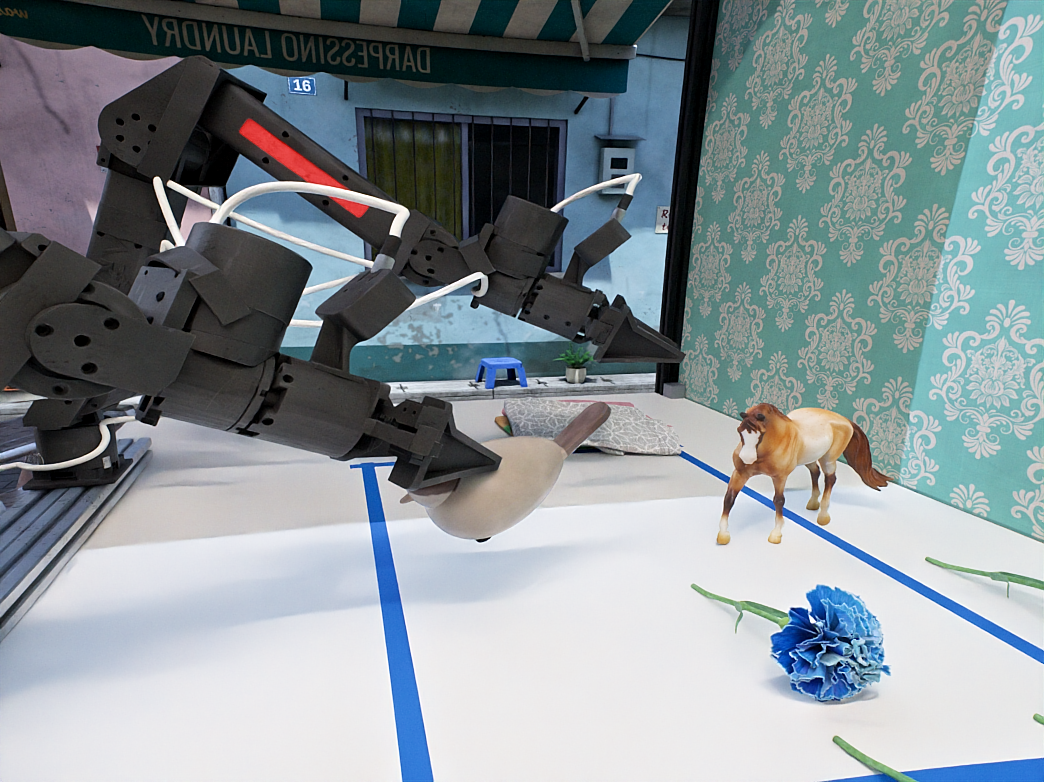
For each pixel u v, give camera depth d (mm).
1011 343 679
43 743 399
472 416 1097
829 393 898
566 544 630
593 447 918
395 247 432
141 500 739
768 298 1005
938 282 746
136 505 726
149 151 607
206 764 378
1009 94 681
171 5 2932
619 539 643
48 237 4430
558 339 5326
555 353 5348
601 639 483
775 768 378
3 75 4204
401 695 425
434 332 5094
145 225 644
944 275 740
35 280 301
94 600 541
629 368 5522
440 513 470
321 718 408
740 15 1061
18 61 4203
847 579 580
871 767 383
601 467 849
